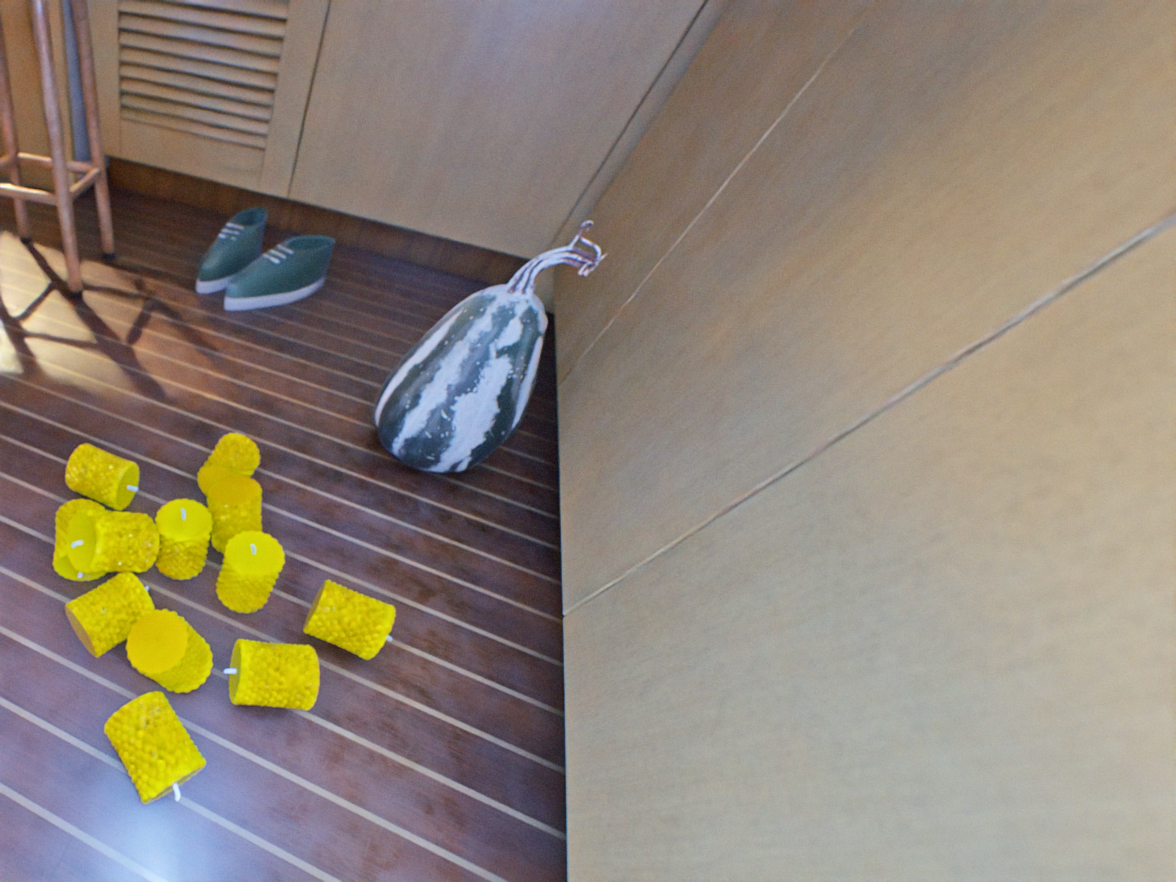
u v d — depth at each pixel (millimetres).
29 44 998
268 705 426
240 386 760
